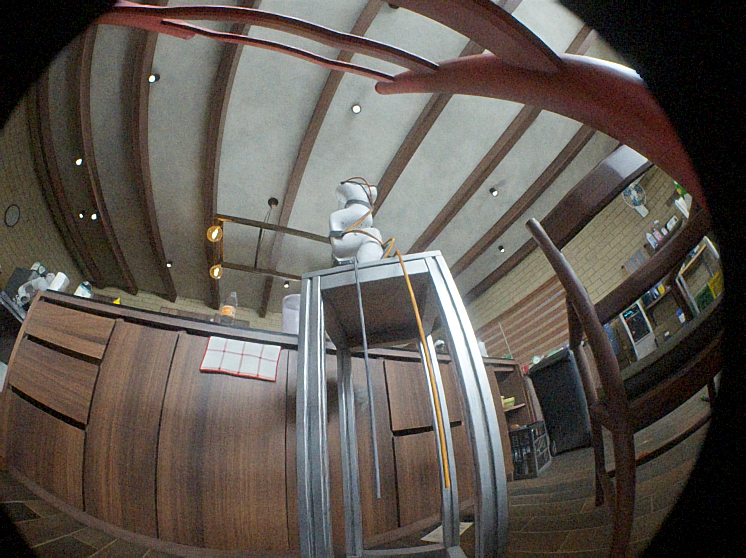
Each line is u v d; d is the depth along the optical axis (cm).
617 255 139.6
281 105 140.3
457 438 92.0
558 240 29.9
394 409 88.8
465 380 29.2
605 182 17.2
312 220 260.7
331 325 57.2
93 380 46.4
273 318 425.8
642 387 14.1
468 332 32.8
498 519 17.3
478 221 258.0
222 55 84.7
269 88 123.8
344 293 46.0
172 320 71.4
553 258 31.2
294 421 71.9
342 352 70.2
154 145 140.5
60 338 43.6
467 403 28.0
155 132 128.7
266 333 85.1
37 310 39.2
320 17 67.2
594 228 170.7
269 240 282.3
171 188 191.1
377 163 198.8
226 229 257.8
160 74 78.0
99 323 55.9
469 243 294.0
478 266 337.2
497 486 20.1
